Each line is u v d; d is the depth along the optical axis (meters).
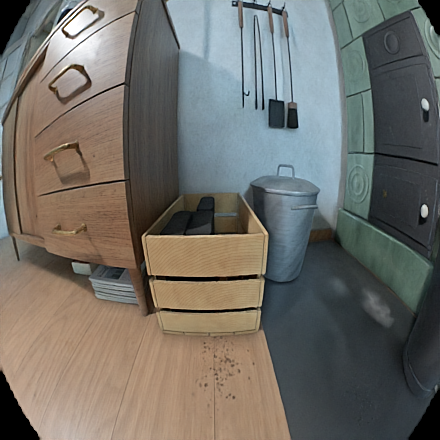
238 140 0.665
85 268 0.469
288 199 0.425
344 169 0.713
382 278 0.387
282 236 0.463
